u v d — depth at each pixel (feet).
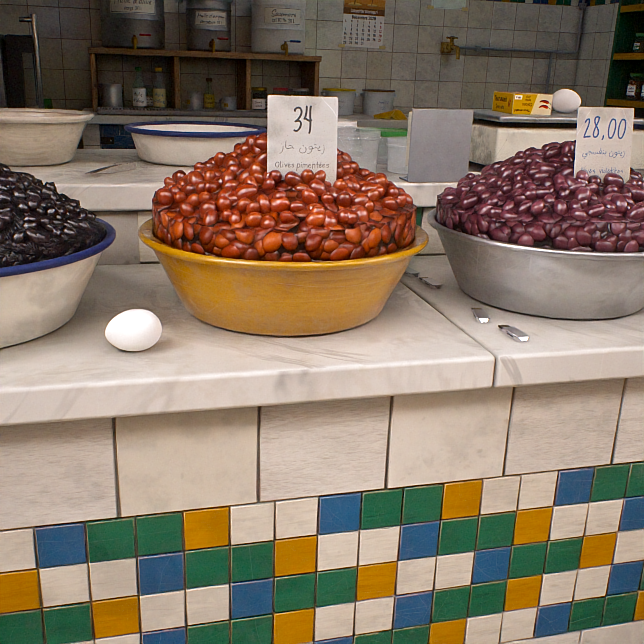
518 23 14.475
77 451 2.457
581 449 2.977
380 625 3.009
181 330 2.759
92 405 2.314
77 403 2.301
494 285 3.049
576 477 3.015
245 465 2.626
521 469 2.934
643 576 3.289
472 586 3.066
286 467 2.671
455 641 3.139
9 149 3.809
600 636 3.340
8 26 12.382
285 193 2.543
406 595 2.996
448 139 3.808
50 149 3.887
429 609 3.044
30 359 2.447
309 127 2.635
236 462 2.614
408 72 14.251
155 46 12.112
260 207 2.528
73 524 2.542
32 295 2.440
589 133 2.917
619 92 12.638
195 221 2.565
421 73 14.320
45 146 3.858
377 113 13.694
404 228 2.724
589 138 2.921
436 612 3.059
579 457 2.987
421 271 3.686
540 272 2.879
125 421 2.464
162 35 12.232
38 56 8.822
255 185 2.621
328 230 2.494
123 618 2.704
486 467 2.886
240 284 2.553
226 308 2.662
